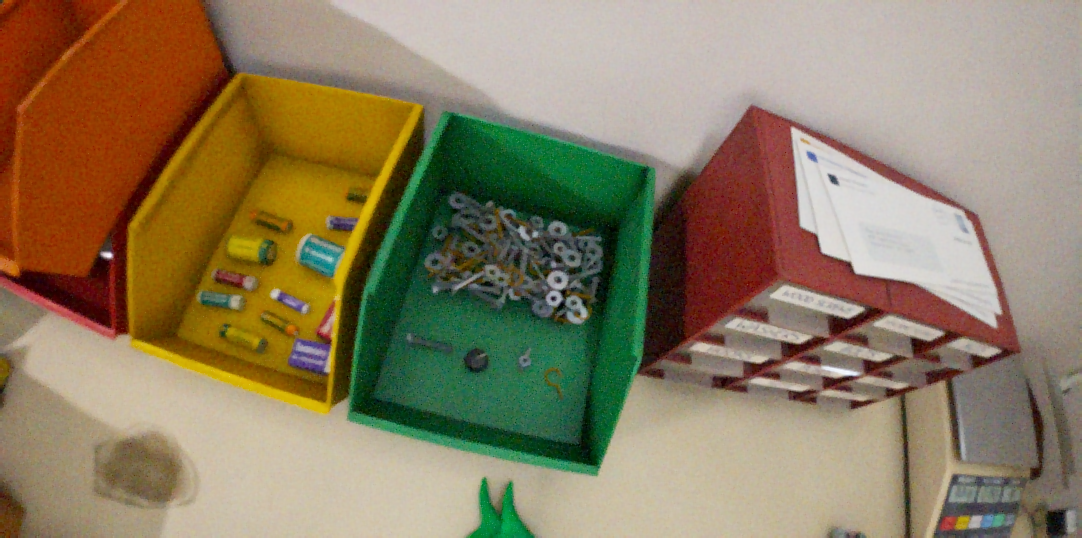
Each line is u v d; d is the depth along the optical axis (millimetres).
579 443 407
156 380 331
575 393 428
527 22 328
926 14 244
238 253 384
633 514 390
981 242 345
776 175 291
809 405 486
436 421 363
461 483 370
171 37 265
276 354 373
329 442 356
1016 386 477
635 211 438
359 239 311
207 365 302
